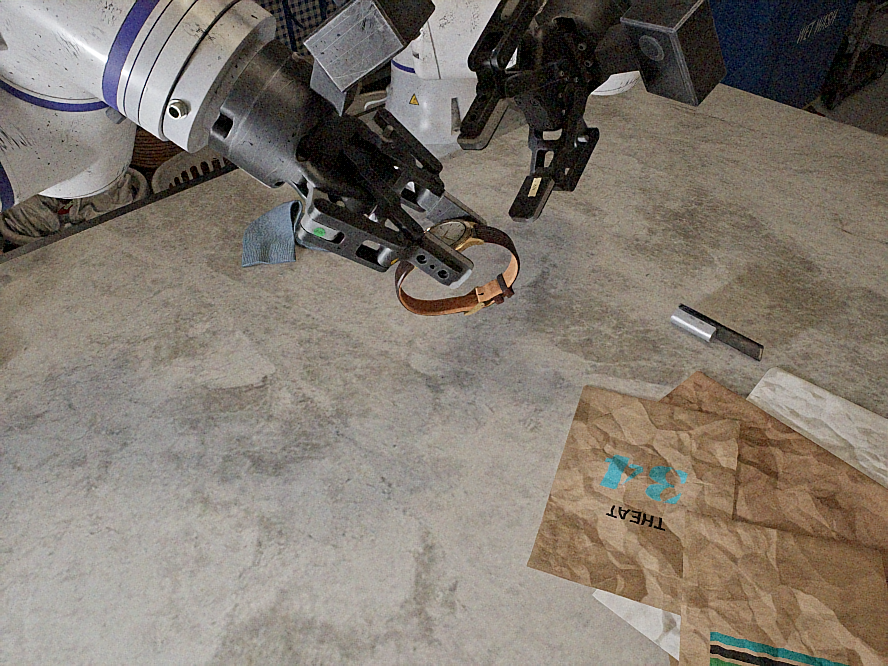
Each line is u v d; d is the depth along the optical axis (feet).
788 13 7.152
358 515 2.077
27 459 2.302
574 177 1.702
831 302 2.672
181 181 7.106
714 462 2.133
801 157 3.488
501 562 1.940
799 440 2.181
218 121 1.246
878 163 3.408
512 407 2.361
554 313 2.707
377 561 1.962
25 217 6.045
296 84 1.229
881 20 12.258
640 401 2.342
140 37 1.124
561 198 3.320
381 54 1.093
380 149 1.372
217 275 3.005
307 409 2.402
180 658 1.788
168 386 2.520
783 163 3.454
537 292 2.808
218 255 3.116
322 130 1.325
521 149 3.698
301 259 3.060
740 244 2.976
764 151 3.551
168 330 2.751
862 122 9.514
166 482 2.203
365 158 1.312
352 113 7.907
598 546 1.955
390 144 1.397
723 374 2.423
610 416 2.303
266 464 2.236
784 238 2.992
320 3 9.751
